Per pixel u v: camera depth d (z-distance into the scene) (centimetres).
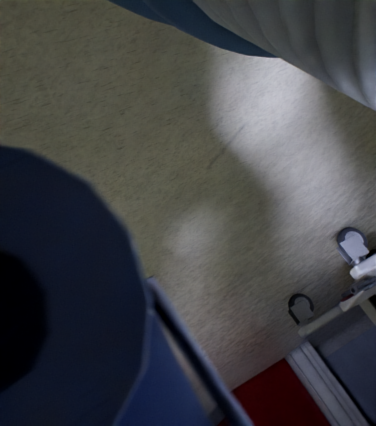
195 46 75.6
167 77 77.4
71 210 5.1
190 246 130.9
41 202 5.0
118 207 98.0
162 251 124.0
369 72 22.7
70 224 5.1
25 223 5.0
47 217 5.0
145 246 117.0
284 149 117.7
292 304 236.3
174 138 90.6
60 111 70.8
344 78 25.7
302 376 376.6
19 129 69.3
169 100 81.8
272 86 94.9
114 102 75.3
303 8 22.4
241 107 94.7
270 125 105.7
